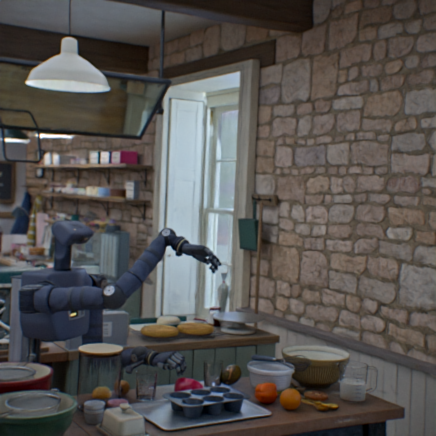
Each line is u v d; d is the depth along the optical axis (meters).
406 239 3.857
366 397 2.994
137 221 6.749
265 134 4.981
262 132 5.007
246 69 5.064
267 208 4.945
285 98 4.789
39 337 3.017
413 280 3.810
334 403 2.884
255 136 5.051
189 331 3.958
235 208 5.154
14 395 2.411
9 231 9.720
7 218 9.678
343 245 4.274
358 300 4.155
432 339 3.691
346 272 4.250
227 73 5.279
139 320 4.301
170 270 6.259
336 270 4.326
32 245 9.022
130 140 6.907
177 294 6.309
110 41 6.411
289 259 4.719
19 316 3.106
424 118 3.766
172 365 2.898
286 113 4.778
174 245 2.856
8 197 9.677
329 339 4.235
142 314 6.485
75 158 8.018
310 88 4.571
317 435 2.750
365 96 4.140
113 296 2.750
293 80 4.711
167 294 6.257
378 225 4.029
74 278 3.079
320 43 4.493
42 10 5.445
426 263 3.735
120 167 6.680
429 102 3.743
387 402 2.941
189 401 2.664
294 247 4.677
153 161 6.482
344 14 4.309
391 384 3.855
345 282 4.245
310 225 4.544
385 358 3.850
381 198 4.003
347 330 4.238
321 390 3.059
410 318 3.827
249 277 5.091
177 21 5.551
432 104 3.726
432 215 3.708
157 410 2.686
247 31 5.197
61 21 5.771
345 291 4.253
